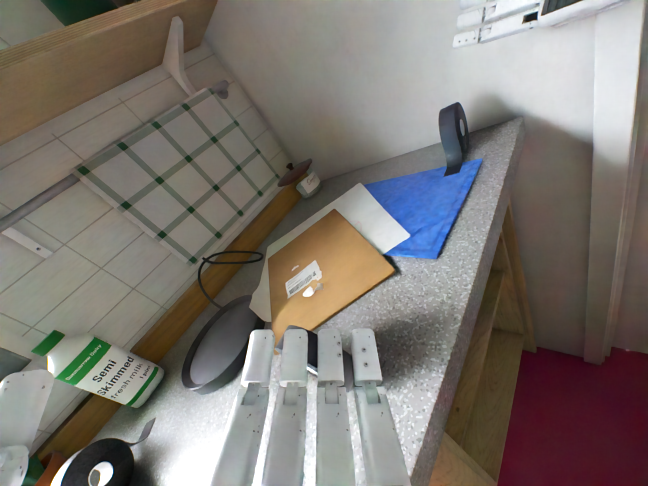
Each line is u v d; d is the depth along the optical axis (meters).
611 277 0.517
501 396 0.715
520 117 0.397
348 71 0.502
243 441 0.095
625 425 0.643
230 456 0.090
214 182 0.587
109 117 0.502
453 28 0.369
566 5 0.209
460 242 0.288
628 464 0.599
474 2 0.269
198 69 0.613
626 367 0.715
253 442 0.095
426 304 0.257
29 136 0.433
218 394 0.348
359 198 0.524
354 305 0.317
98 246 0.497
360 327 0.286
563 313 0.689
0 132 0.383
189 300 0.585
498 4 0.254
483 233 0.278
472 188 0.343
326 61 0.510
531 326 0.768
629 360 0.721
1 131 0.383
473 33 0.275
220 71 0.649
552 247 0.555
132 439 0.393
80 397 0.483
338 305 0.328
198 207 0.563
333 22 0.448
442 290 0.257
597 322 0.629
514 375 0.731
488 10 0.263
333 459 0.089
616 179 0.389
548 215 0.506
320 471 0.086
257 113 0.724
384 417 0.103
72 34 0.338
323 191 0.716
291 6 0.465
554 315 0.715
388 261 0.338
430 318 0.243
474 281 0.245
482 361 0.519
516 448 0.733
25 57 0.310
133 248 0.536
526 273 0.653
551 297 0.669
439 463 0.300
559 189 0.458
